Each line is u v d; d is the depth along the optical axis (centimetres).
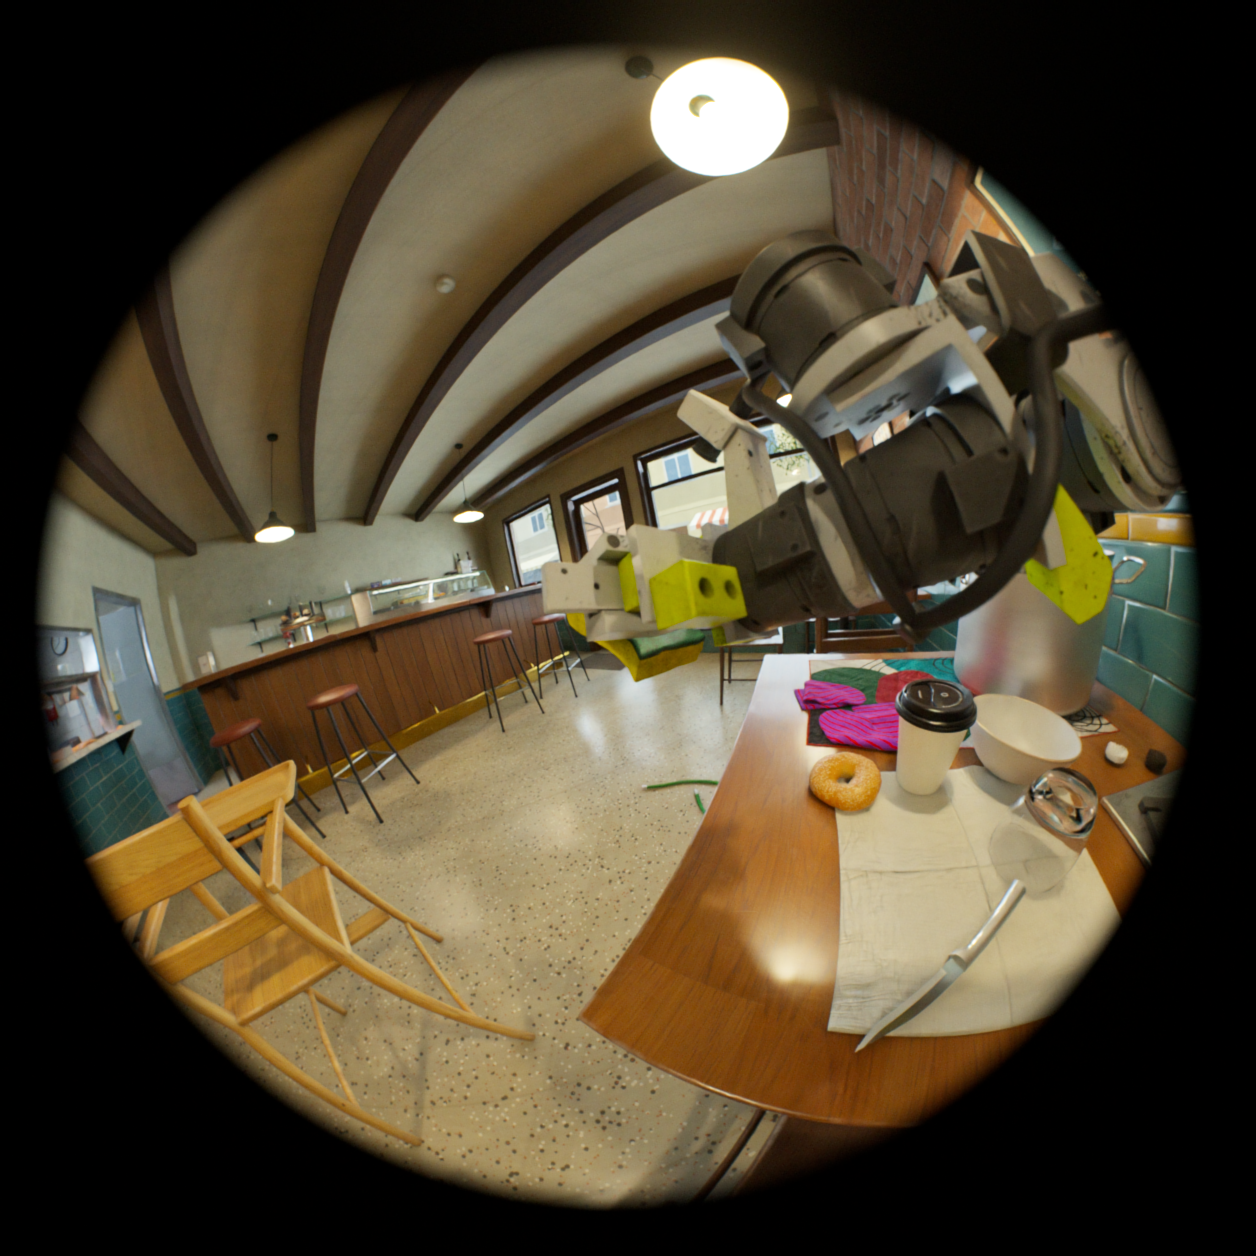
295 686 126.9
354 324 65.2
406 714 196.1
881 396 5.3
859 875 15.2
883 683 42.6
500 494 371.7
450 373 122.0
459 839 102.4
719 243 65.4
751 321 6.6
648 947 15.0
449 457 248.1
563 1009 36.9
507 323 108.0
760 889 17.9
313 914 21.5
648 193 36.9
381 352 91.9
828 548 8.1
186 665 111.3
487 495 375.6
